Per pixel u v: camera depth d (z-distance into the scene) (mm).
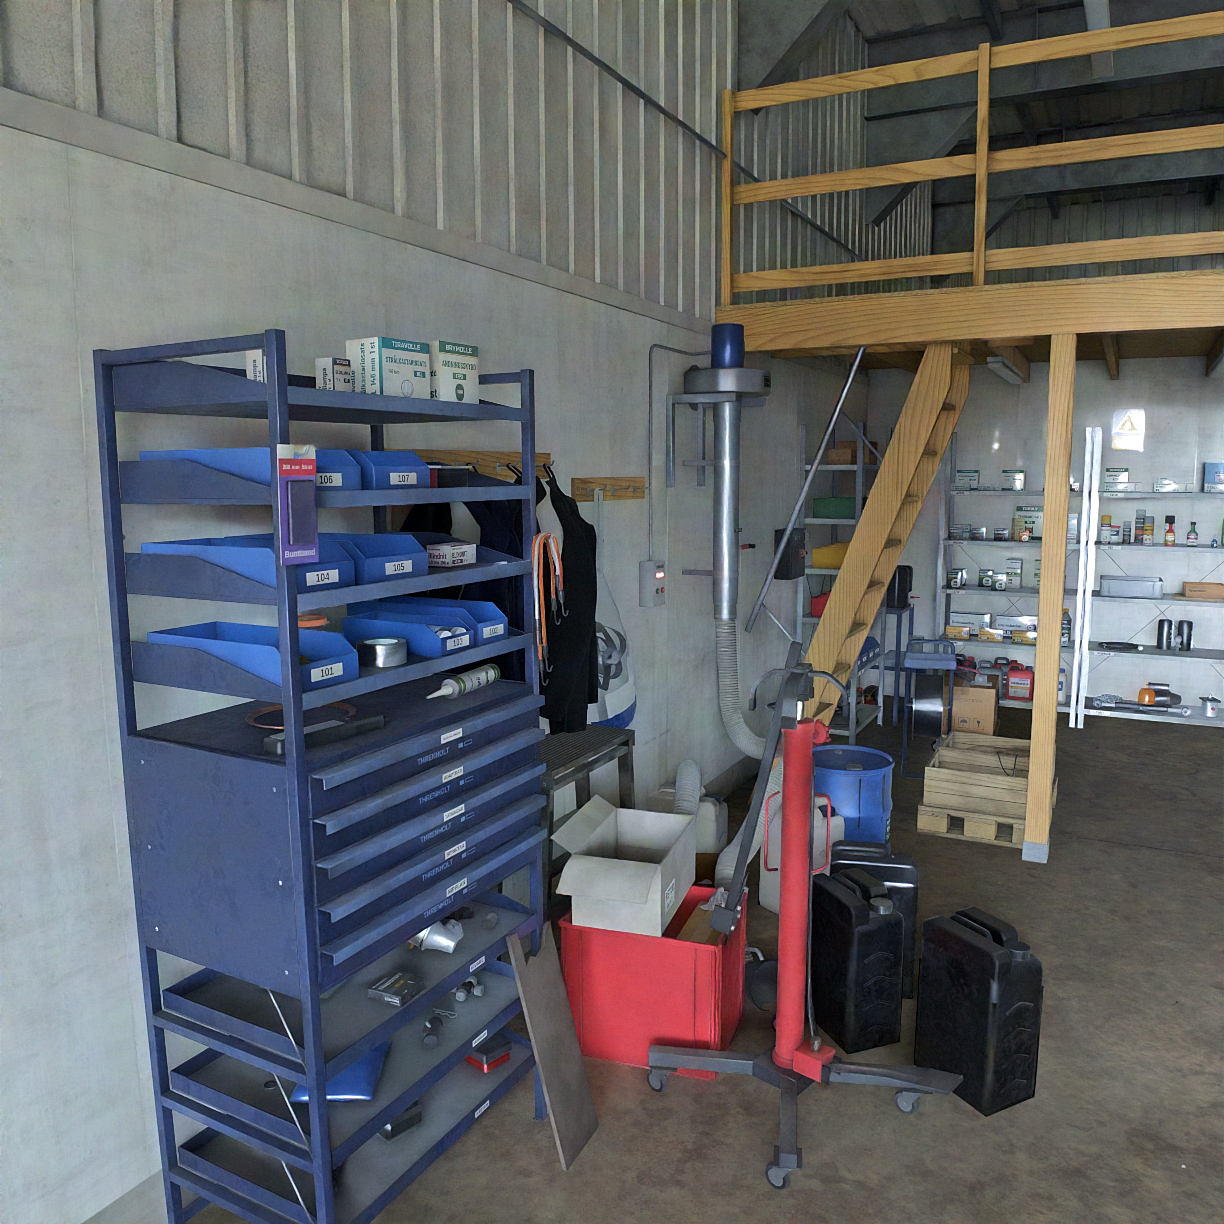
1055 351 4235
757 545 5694
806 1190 2445
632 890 2780
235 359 2354
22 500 1914
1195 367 6691
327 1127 1957
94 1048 2117
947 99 7023
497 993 2624
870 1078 2709
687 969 2884
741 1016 3247
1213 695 6891
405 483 2107
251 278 2379
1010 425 7304
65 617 2010
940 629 7733
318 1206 1971
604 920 2943
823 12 4725
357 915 1999
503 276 3313
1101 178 8947
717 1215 2364
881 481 4834
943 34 6975
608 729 3627
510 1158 2573
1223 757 6151
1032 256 4285
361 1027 2099
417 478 2142
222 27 2267
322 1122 1943
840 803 4043
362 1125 2076
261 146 2398
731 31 4921
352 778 1915
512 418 2394
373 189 2758
